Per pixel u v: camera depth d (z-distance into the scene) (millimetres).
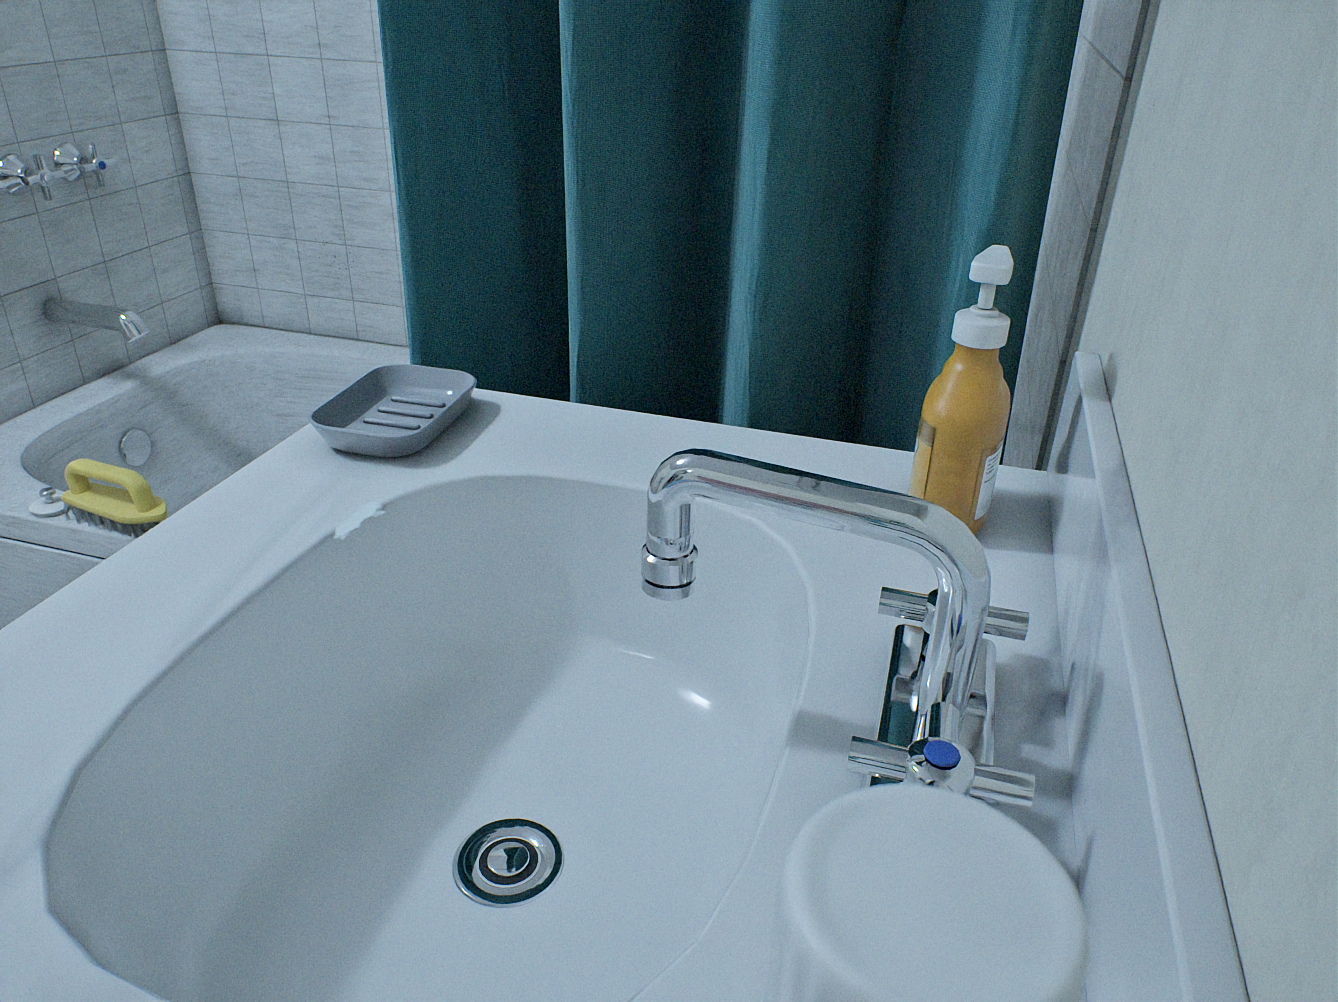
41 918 364
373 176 1806
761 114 721
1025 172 727
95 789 441
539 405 779
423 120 825
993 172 706
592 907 543
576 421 754
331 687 618
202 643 513
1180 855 287
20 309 1611
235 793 542
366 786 610
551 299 1007
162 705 488
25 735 446
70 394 1712
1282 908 239
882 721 446
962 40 722
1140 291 550
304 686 596
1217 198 415
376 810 597
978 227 730
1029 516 643
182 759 503
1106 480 493
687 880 555
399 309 1920
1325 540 250
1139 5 704
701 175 915
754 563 636
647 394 931
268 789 566
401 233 862
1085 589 475
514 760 640
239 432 1956
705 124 896
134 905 458
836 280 876
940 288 788
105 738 450
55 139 1623
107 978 343
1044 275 1095
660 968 506
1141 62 685
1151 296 517
